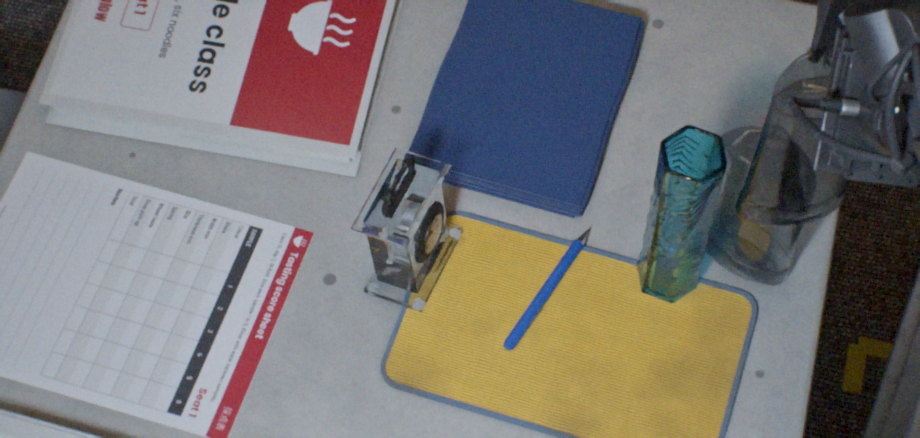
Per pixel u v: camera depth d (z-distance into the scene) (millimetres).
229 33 1711
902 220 2525
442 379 1567
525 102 1693
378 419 1552
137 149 1691
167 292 1612
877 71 1122
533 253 1632
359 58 1698
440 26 1768
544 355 1580
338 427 1548
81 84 1685
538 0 1755
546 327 1594
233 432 1544
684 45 1759
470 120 1682
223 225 1649
